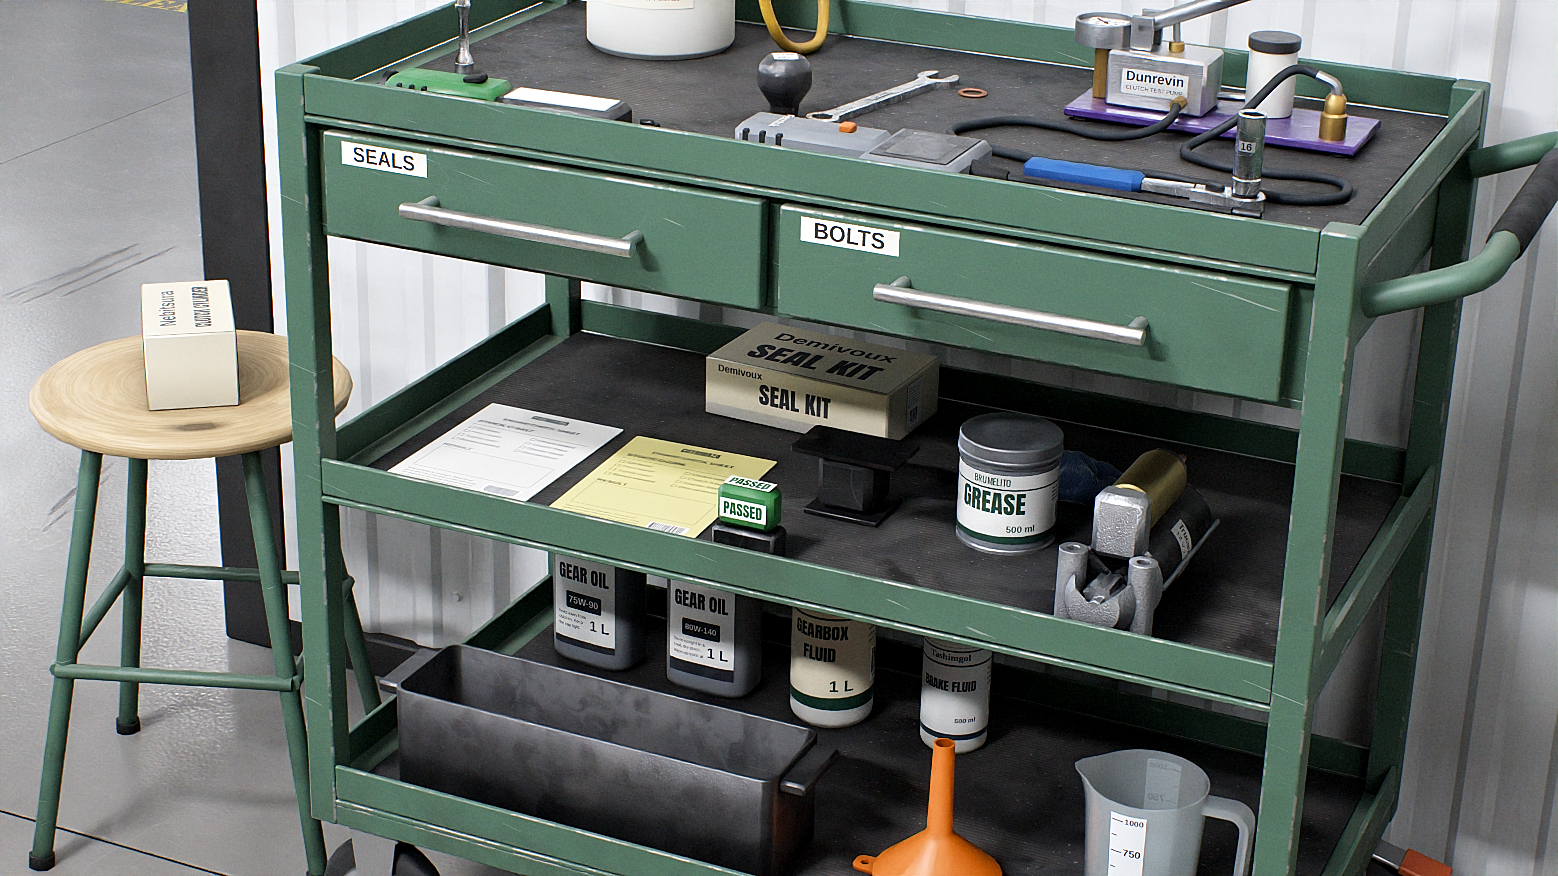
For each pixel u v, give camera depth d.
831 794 2.614
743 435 2.615
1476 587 2.632
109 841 2.883
